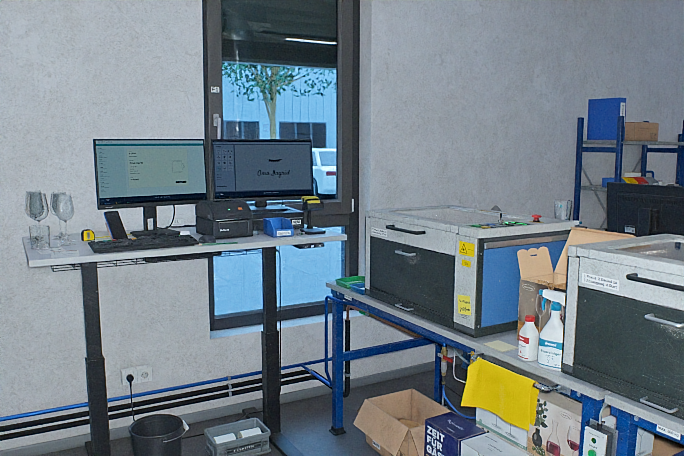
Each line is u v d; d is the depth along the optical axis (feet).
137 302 10.606
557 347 6.423
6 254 9.480
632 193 9.862
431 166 13.449
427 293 8.204
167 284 10.836
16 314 9.650
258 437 10.064
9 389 9.715
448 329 7.971
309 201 9.811
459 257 7.588
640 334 5.453
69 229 9.912
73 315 10.095
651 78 17.012
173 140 9.713
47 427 9.959
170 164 9.691
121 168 9.228
